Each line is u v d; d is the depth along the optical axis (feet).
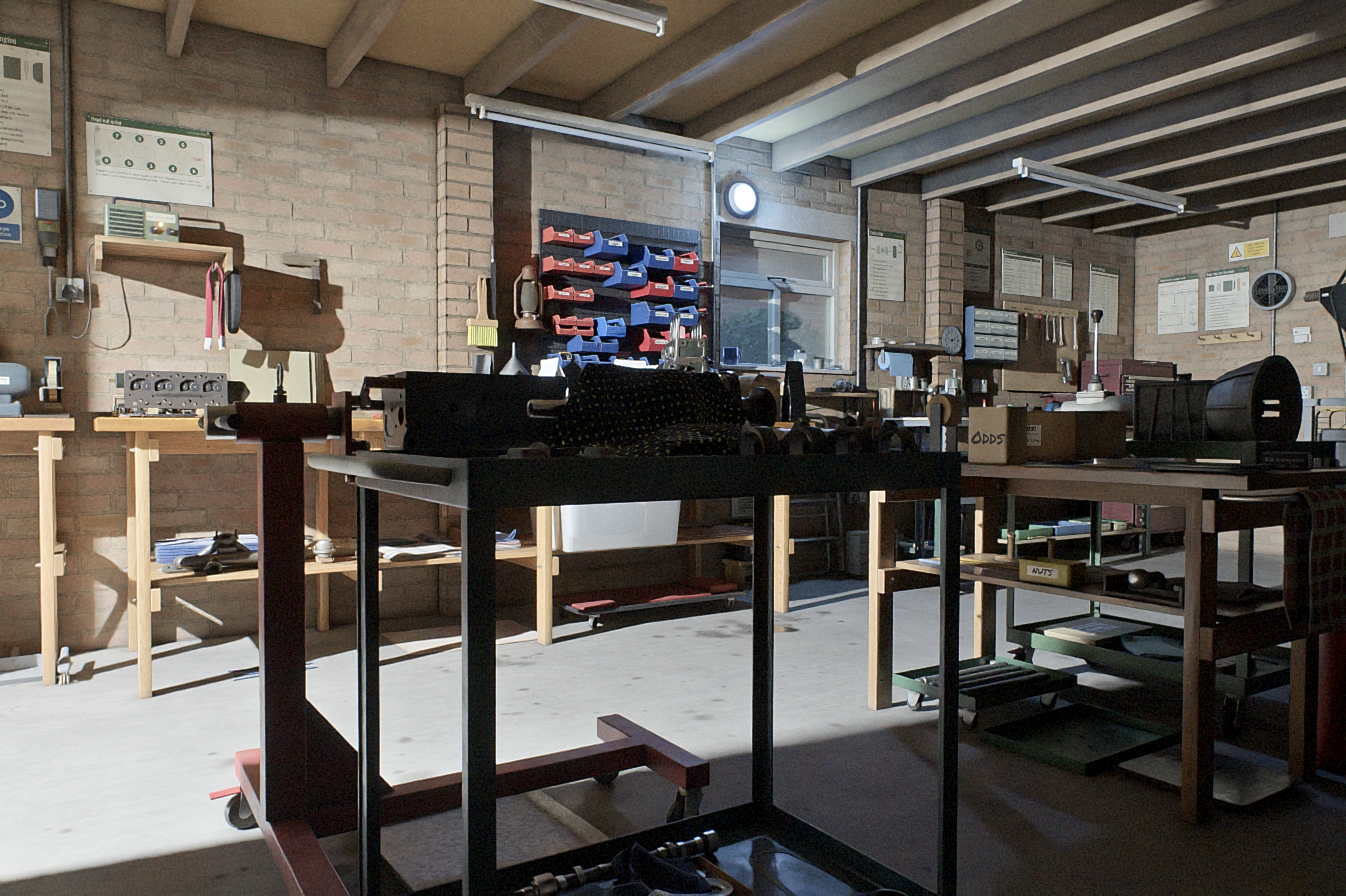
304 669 5.478
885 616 9.280
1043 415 8.701
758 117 14.340
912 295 19.255
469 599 3.030
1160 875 5.838
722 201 16.626
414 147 13.655
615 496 3.298
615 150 15.448
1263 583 16.977
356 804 5.662
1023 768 7.676
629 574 15.781
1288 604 6.402
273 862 5.982
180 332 12.077
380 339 13.452
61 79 11.325
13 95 11.055
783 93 13.826
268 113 12.583
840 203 18.135
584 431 4.353
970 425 8.188
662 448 3.636
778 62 13.414
